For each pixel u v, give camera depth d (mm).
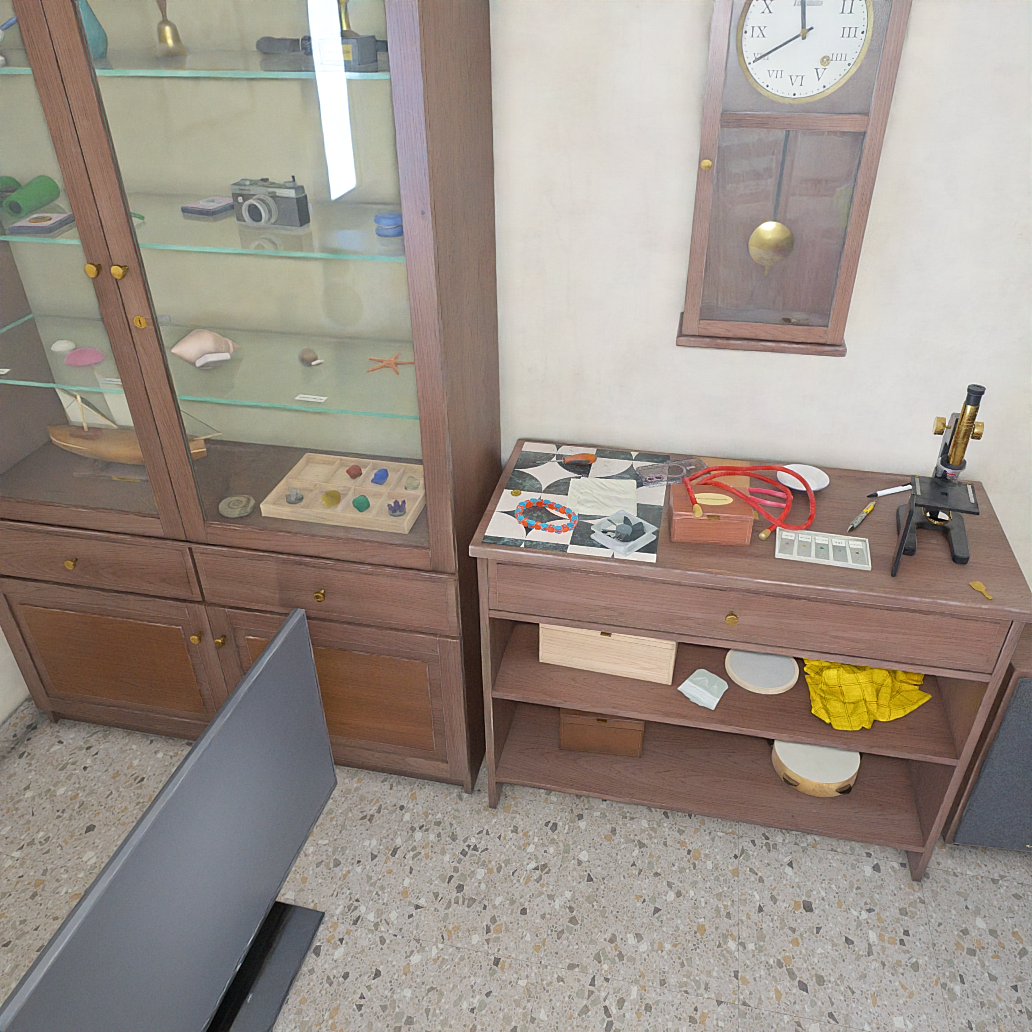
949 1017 1688
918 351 1741
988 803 1895
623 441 1992
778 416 1879
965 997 1719
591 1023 1686
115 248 1510
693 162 1640
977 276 1642
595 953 1804
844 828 1913
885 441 1858
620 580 1651
